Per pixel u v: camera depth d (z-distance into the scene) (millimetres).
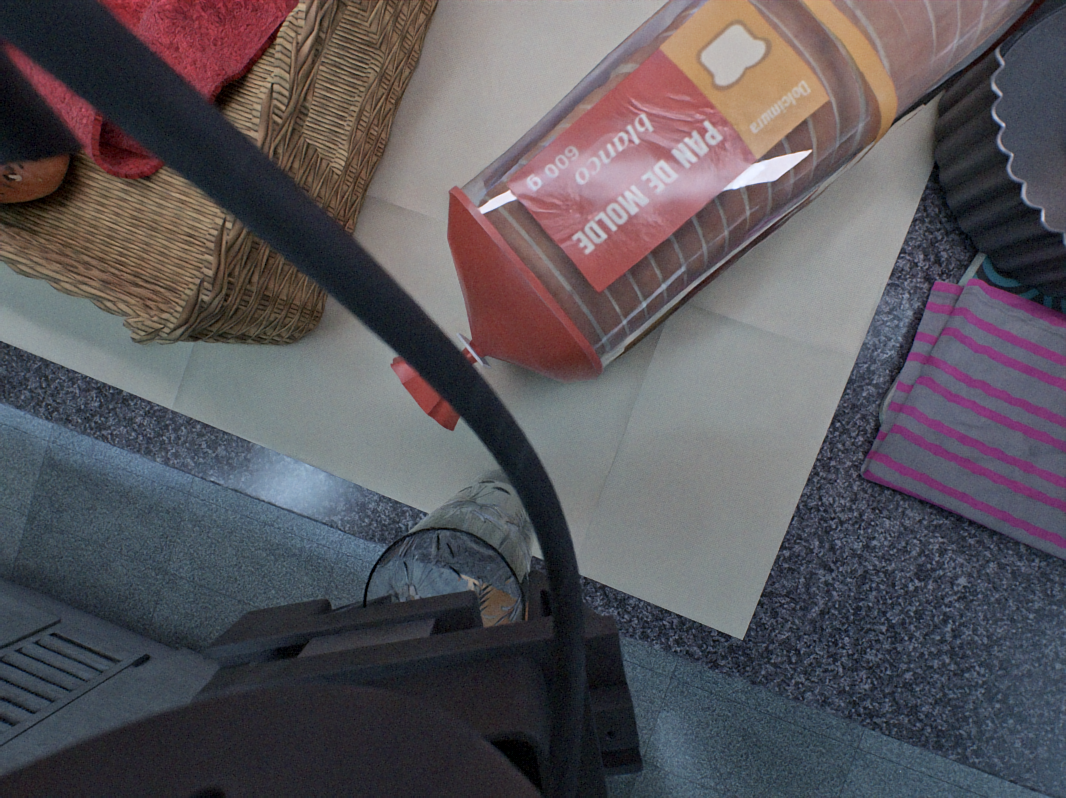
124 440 291
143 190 278
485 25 262
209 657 108
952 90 224
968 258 239
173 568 1245
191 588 1240
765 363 249
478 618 110
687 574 255
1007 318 230
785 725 1086
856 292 243
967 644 242
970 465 233
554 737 62
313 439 276
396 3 219
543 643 89
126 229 279
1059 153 229
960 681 242
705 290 252
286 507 280
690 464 254
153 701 1005
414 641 95
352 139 231
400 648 93
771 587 251
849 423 246
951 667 243
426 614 106
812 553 249
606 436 258
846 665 248
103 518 1264
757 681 253
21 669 1041
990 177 207
